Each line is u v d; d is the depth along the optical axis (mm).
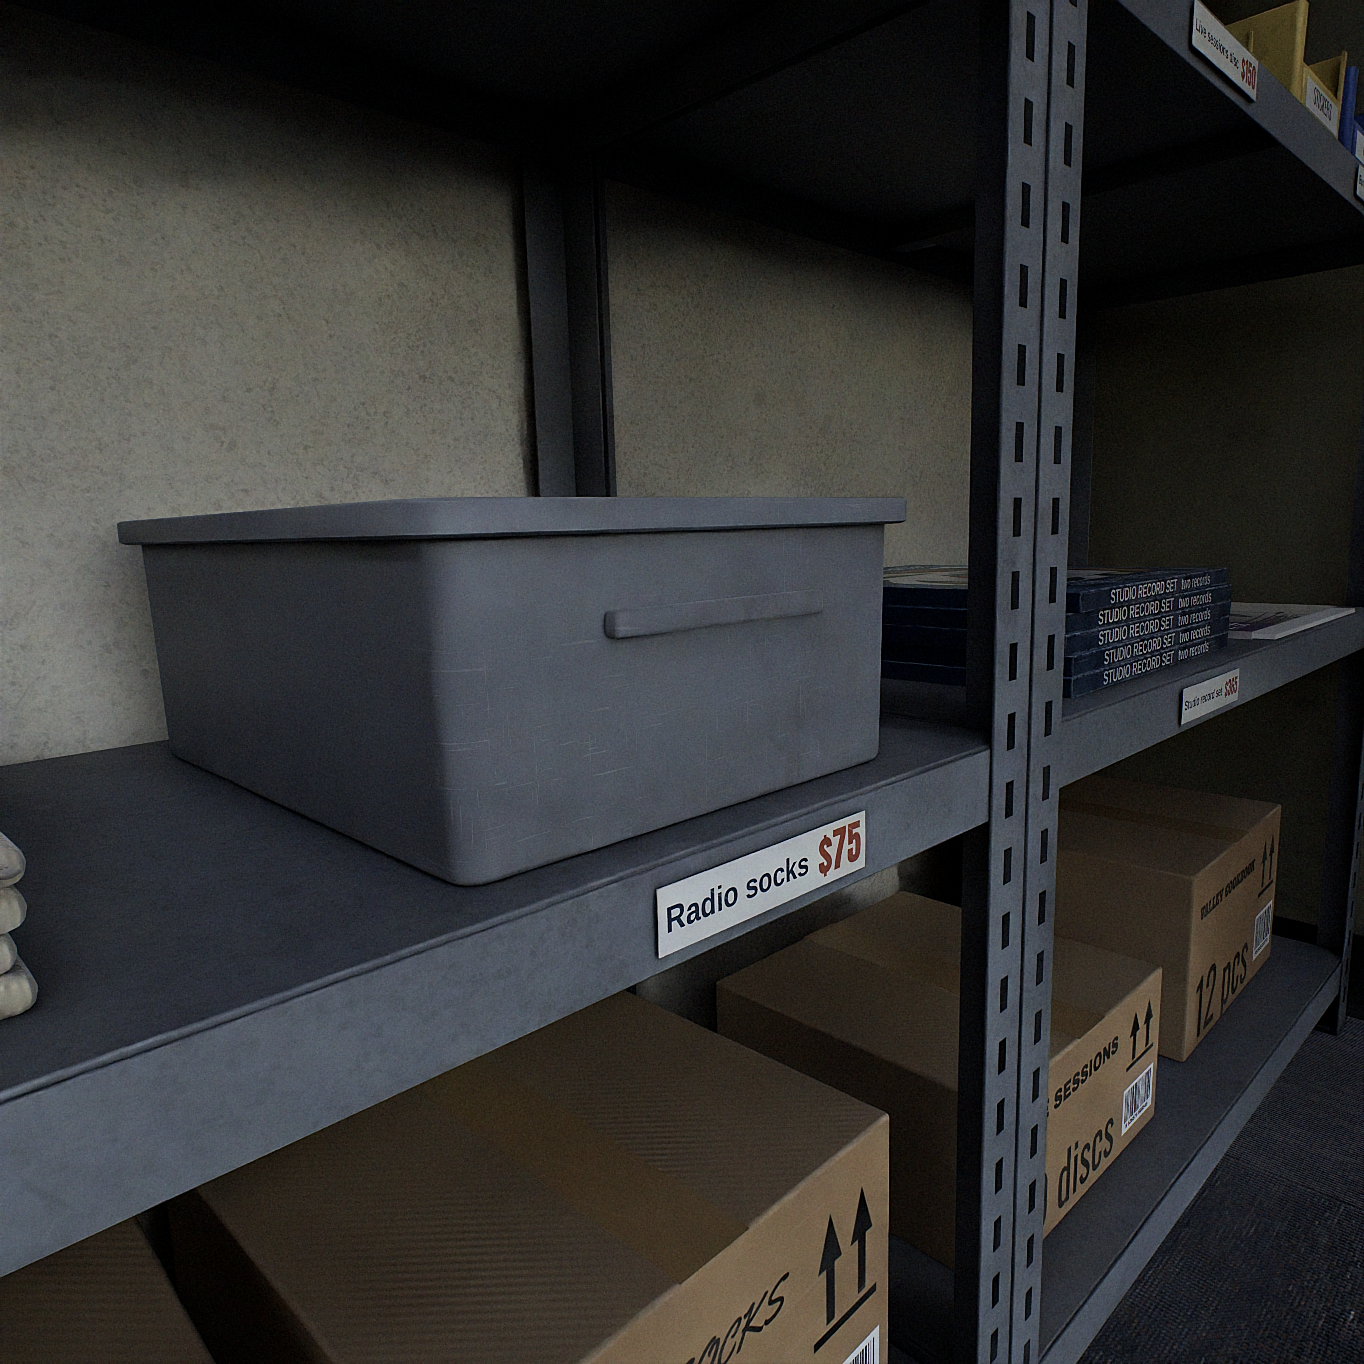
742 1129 546
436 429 720
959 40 635
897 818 454
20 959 260
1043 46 473
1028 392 497
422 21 593
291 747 409
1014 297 478
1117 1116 836
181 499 603
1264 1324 789
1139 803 1204
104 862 364
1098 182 881
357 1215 486
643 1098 578
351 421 674
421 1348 405
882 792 443
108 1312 391
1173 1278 839
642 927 344
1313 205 1003
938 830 482
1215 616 817
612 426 807
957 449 1230
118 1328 383
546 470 765
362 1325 418
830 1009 818
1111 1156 836
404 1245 464
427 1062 287
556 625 334
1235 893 1070
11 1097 215
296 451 649
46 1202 220
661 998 949
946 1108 708
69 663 569
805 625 430
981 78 502
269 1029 252
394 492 701
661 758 377
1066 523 542
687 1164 517
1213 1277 839
